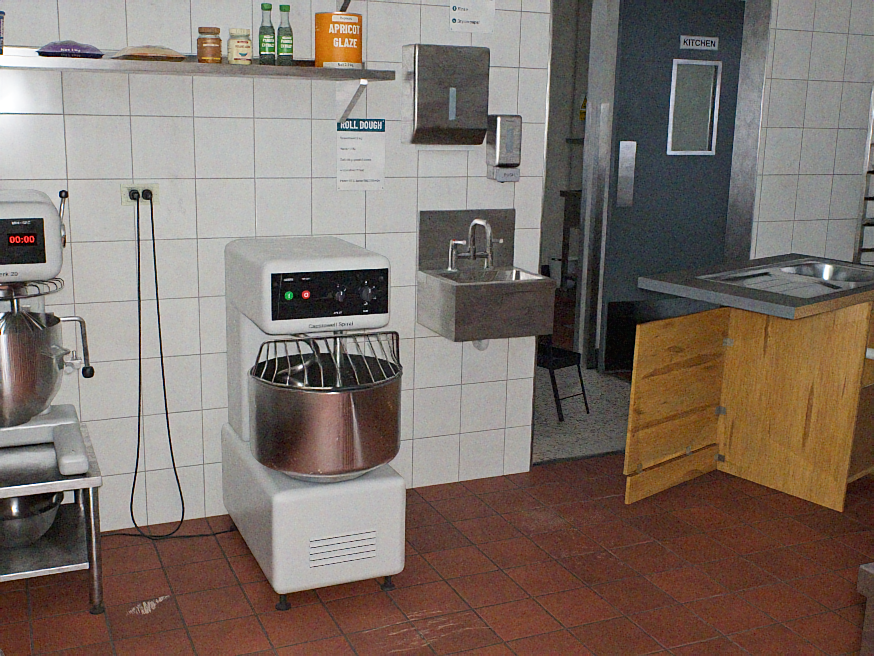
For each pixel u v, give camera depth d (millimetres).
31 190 2929
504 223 3758
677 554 3320
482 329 3445
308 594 2991
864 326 3553
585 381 5453
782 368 3813
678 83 5567
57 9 3014
